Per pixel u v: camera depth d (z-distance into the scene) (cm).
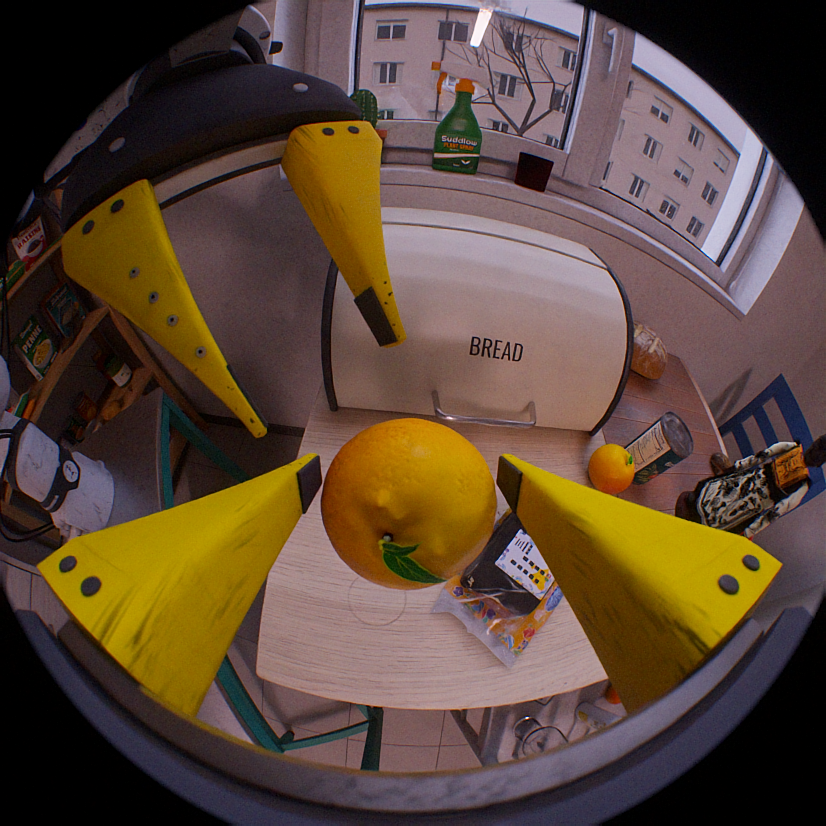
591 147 26.4
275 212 37.8
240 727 13.8
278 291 54.0
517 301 26.4
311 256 46.8
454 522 7.4
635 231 34.4
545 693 16.8
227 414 106.2
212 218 36.1
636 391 41.3
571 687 16.8
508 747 25.4
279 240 43.1
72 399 47.6
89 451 30.8
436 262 26.3
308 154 5.5
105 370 59.7
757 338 35.5
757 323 32.0
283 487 6.7
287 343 68.4
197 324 5.1
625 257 37.4
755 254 22.2
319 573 23.9
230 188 31.5
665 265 35.0
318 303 57.1
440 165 33.0
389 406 33.3
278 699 53.7
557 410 31.6
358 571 8.0
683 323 44.6
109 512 25.7
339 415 34.2
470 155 30.8
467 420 28.4
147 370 70.7
